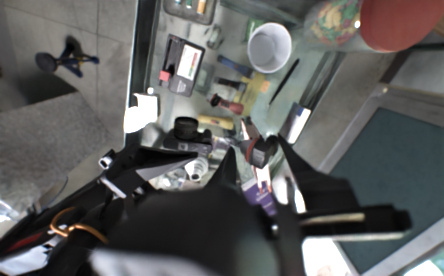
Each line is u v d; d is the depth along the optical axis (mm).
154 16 319
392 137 1127
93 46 1101
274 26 280
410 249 873
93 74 1187
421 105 1029
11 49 1079
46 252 216
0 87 1194
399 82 1133
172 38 310
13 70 1143
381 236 85
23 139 803
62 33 1054
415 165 963
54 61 876
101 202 342
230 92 881
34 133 860
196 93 876
